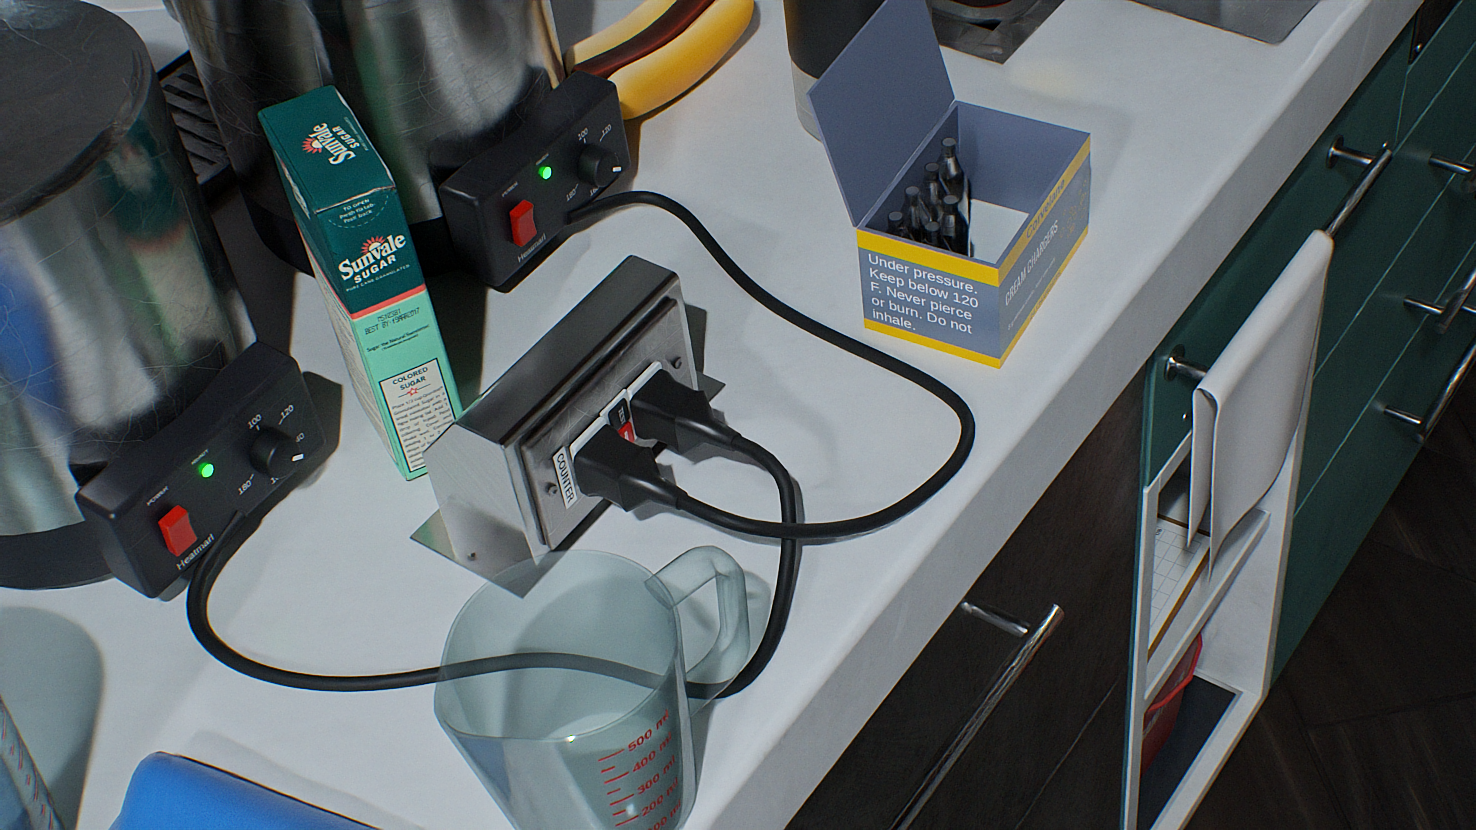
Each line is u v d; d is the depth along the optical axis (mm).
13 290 813
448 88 990
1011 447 951
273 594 926
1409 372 1767
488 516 910
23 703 895
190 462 892
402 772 845
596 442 892
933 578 926
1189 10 1174
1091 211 1060
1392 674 1883
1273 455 1293
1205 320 1202
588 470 889
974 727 986
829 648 869
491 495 894
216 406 908
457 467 896
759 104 1161
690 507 873
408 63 969
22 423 856
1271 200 1226
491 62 1001
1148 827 1657
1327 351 1486
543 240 1055
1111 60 1155
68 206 810
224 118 1025
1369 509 1841
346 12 940
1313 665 1900
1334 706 1864
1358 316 1529
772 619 870
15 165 808
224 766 858
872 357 989
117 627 922
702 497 941
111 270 841
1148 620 1341
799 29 1074
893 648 916
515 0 1001
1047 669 1192
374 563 933
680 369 948
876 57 966
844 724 900
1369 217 1446
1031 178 1038
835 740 898
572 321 908
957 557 943
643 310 912
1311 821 1779
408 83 977
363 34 950
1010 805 1230
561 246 1087
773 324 1023
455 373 1022
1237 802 1801
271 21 945
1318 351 1463
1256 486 1293
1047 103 1132
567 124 1037
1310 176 1279
